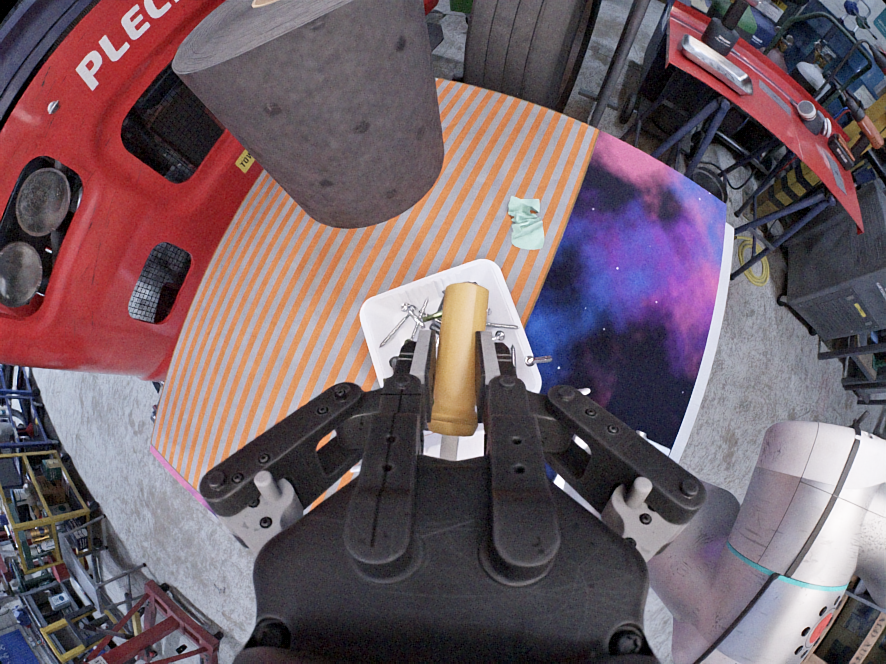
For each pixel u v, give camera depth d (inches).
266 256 22.41
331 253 21.99
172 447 21.15
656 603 41.09
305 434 3.22
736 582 4.49
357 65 9.51
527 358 18.50
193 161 26.87
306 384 20.97
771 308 46.30
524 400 3.81
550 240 21.09
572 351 20.15
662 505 2.47
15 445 32.47
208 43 7.17
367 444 2.90
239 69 7.33
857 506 2.48
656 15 59.25
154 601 39.22
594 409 3.62
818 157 17.68
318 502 19.93
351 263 21.78
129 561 48.07
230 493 2.41
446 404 5.60
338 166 14.86
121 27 7.03
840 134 16.47
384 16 8.07
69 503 46.16
